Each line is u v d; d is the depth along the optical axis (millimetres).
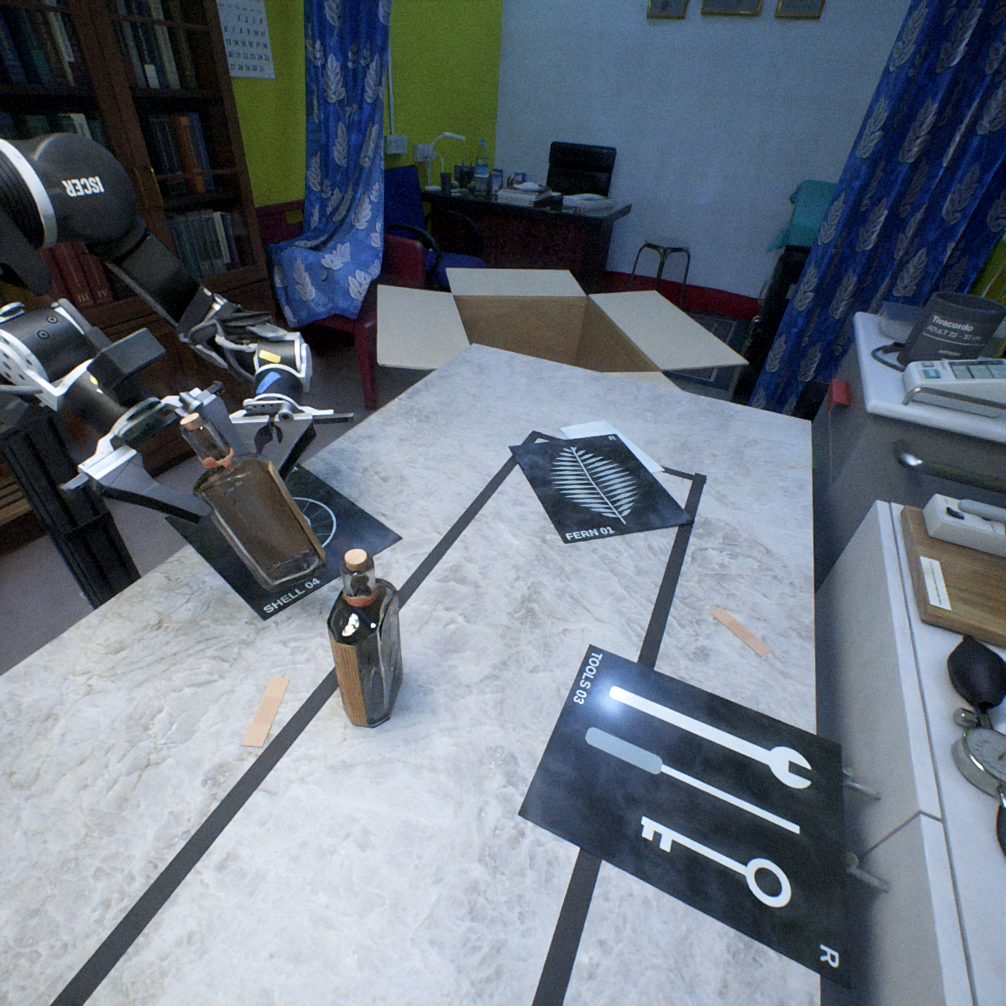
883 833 532
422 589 641
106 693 514
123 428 459
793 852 436
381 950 374
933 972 406
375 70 2296
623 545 724
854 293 2025
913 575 723
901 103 1716
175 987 353
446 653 571
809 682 567
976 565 726
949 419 870
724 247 3909
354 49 2293
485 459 873
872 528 850
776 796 470
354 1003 351
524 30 3735
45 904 384
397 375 3007
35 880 394
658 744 502
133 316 1816
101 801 439
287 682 532
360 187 2458
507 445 910
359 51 2229
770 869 425
